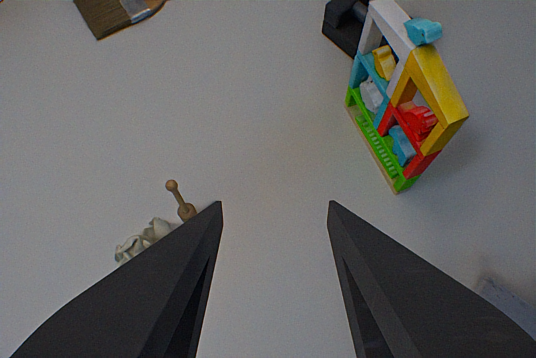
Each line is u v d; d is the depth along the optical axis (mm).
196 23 649
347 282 118
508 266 525
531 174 565
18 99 606
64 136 587
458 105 388
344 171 568
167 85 614
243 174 567
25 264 529
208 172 568
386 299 87
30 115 598
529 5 654
